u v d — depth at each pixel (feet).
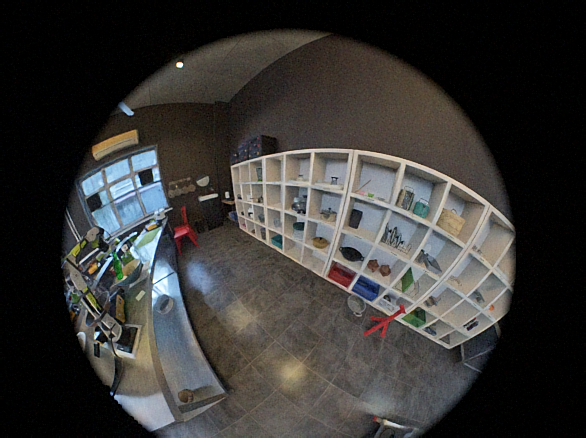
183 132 3.913
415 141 1.265
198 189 7.616
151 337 0.807
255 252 6.858
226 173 8.393
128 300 1.011
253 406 1.393
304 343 3.060
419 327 2.534
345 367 2.303
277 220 6.930
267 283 5.049
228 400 1.398
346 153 2.397
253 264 6.007
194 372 1.504
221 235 8.564
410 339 2.440
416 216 1.866
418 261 2.258
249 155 4.653
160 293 3.154
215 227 9.678
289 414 1.272
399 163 1.639
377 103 1.187
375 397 1.274
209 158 6.833
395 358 2.094
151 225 3.919
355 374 2.059
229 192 9.619
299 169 4.518
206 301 3.988
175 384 1.016
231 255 6.544
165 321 2.359
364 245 4.267
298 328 3.486
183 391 0.915
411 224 2.604
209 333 2.980
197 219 8.809
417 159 1.546
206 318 3.405
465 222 0.938
